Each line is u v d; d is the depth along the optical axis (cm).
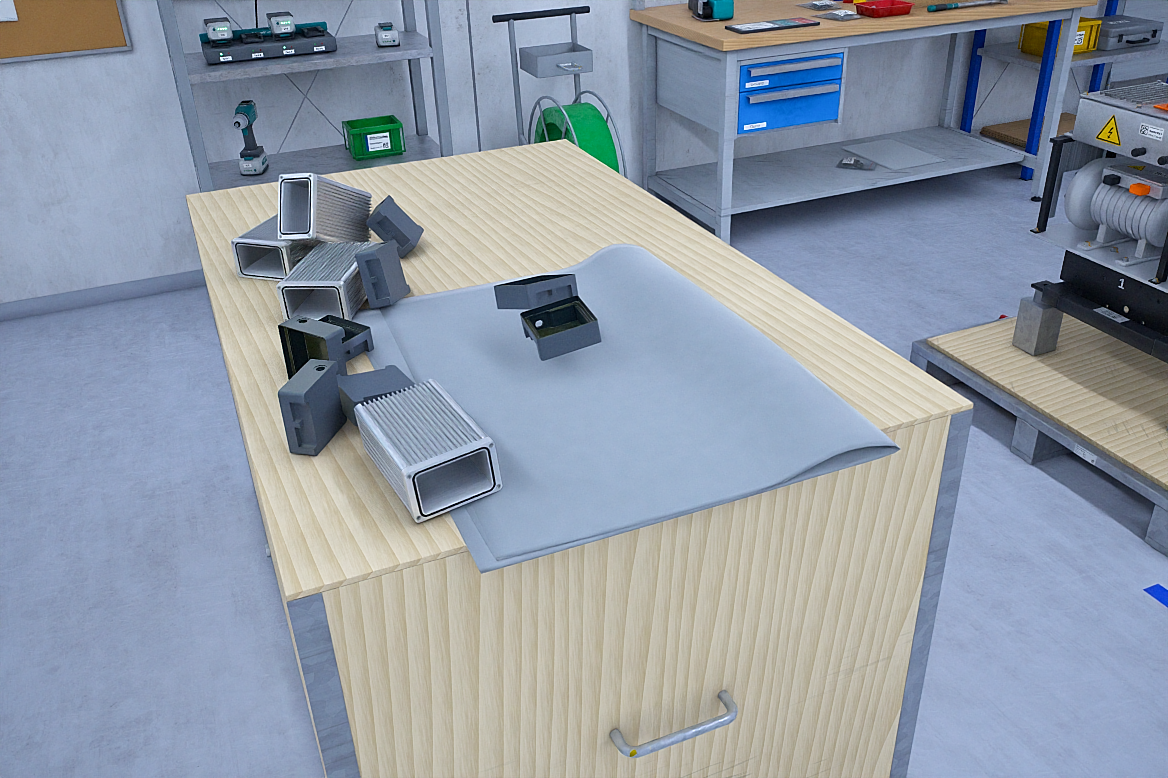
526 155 261.3
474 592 125.2
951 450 149.2
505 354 164.0
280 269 195.4
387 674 125.6
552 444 140.0
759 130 393.7
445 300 183.2
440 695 130.7
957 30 409.0
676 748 155.2
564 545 120.7
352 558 119.9
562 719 142.0
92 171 377.8
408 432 129.9
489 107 427.1
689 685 149.7
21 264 382.5
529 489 130.7
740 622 147.9
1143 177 264.4
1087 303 280.9
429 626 124.8
